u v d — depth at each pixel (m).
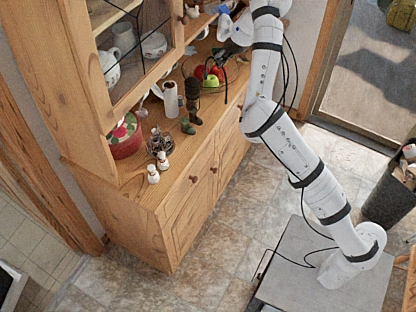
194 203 1.532
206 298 1.729
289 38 2.060
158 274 1.804
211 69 1.428
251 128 0.708
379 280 1.013
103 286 1.747
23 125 0.992
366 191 2.148
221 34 0.877
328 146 2.376
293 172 0.724
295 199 2.109
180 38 1.075
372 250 0.741
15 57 0.841
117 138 1.166
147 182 1.161
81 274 1.781
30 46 0.757
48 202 1.356
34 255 1.829
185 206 1.428
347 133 2.450
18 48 0.795
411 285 1.312
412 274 1.345
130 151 1.207
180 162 1.215
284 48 2.135
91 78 0.762
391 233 1.957
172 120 1.337
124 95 0.929
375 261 0.748
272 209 2.064
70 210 1.421
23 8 0.653
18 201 1.792
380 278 1.017
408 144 1.831
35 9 0.636
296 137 0.716
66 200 1.367
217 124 1.343
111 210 1.406
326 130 2.469
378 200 1.830
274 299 0.986
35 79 0.873
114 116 0.918
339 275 0.898
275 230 1.978
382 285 1.001
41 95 0.928
